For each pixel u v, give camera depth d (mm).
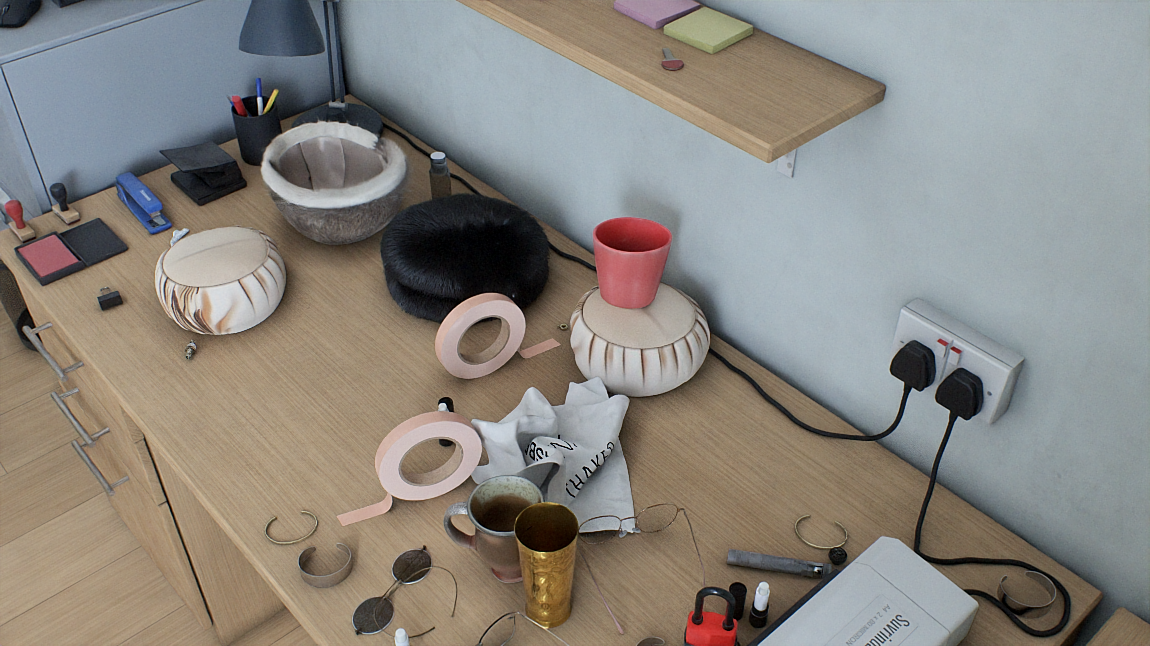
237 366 1588
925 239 1285
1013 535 1351
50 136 1846
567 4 1387
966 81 1151
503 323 1550
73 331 1648
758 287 1549
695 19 1330
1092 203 1103
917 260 1308
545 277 1705
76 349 1639
